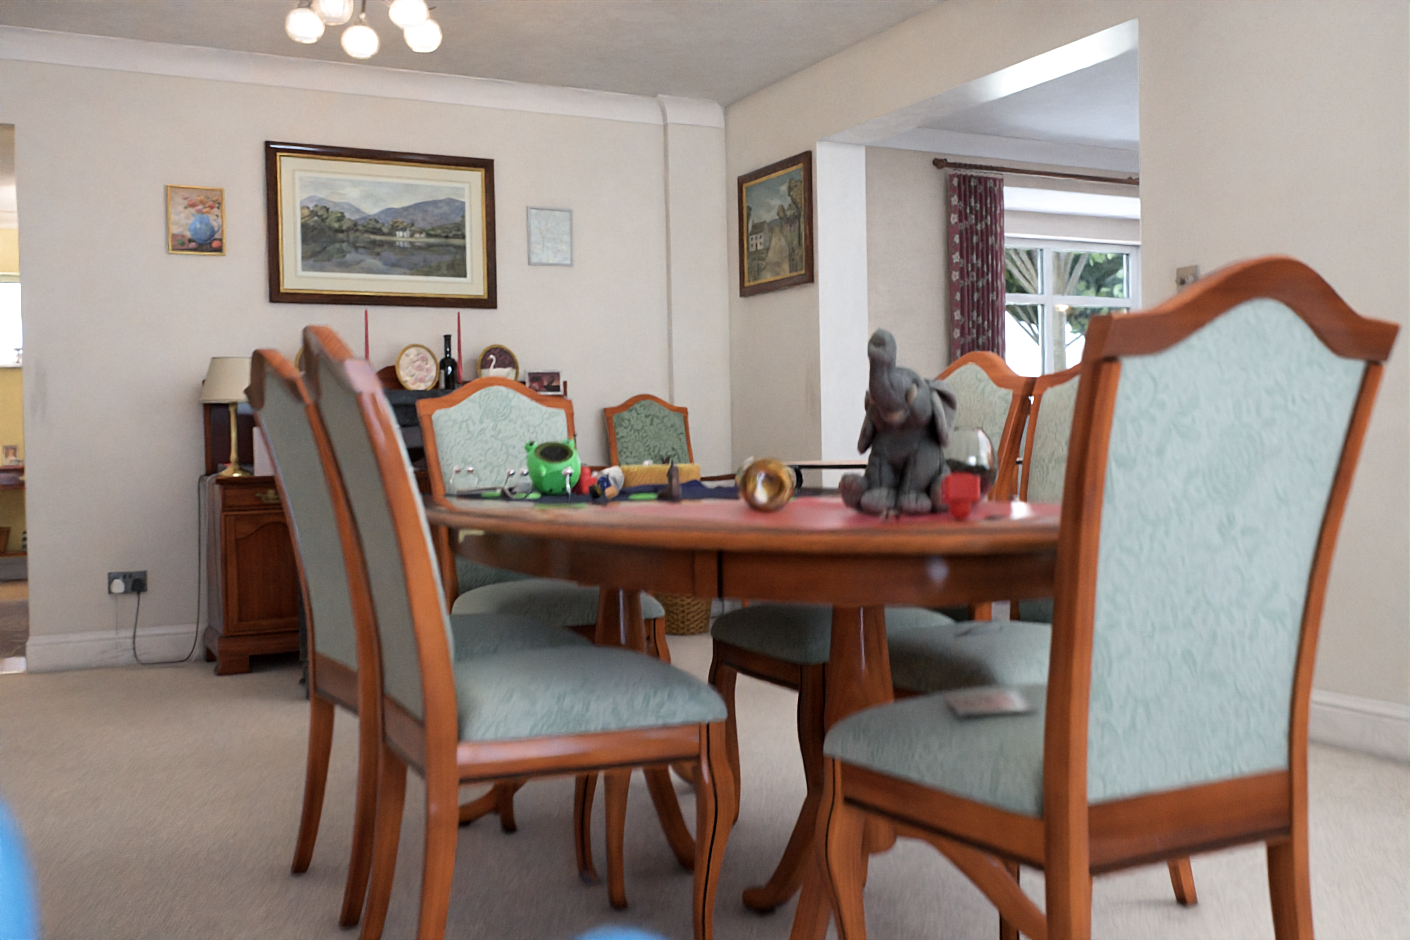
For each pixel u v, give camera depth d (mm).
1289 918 1662
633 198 6515
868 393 1973
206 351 5621
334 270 5847
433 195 6046
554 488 2943
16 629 6606
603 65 5889
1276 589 1606
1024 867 1560
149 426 5522
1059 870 1509
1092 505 1438
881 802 1775
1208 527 1533
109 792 3444
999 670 2215
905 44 5344
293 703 4593
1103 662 1501
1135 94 6575
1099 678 1503
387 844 2289
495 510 2381
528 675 2102
